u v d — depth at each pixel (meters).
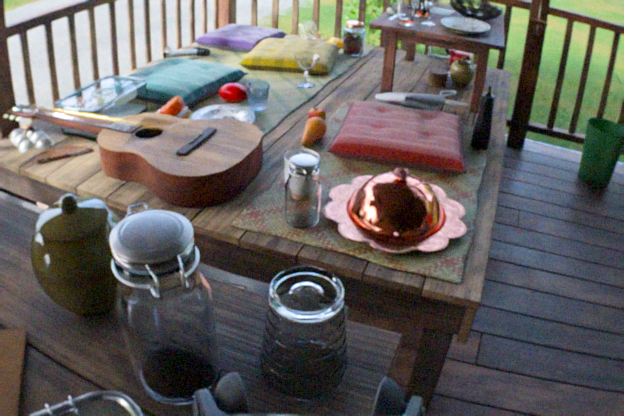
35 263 0.437
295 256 1.134
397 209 1.176
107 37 4.445
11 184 1.459
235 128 1.468
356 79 2.190
